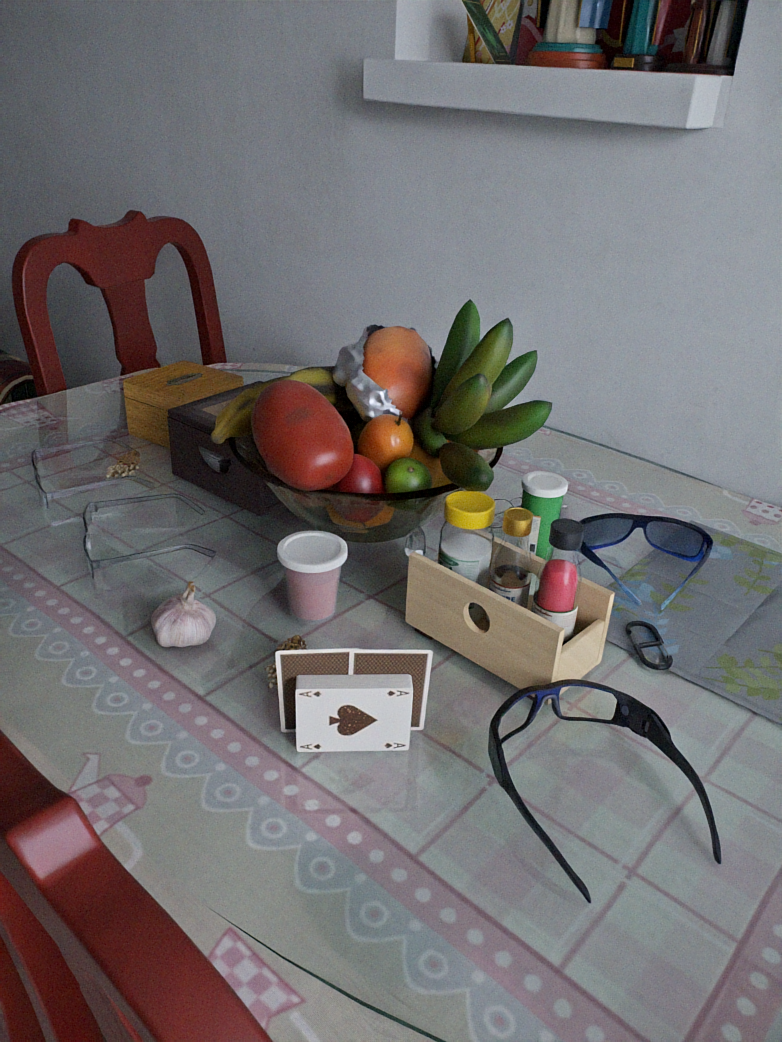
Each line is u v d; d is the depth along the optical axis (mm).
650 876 581
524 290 1269
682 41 1167
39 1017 709
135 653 770
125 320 1436
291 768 655
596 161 1128
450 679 757
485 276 1307
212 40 1528
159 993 269
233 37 1491
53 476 1076
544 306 1256
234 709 710
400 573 909
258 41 1455
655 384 1179
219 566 906
